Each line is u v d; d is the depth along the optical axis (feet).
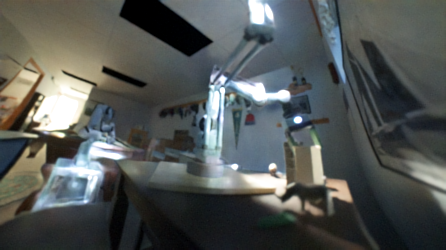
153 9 4.803
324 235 0.531
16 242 0.792
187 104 12.734
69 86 16.806
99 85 14.049
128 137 16.332
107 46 7.204
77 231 0.886
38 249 0.765
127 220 3.974
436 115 0.630
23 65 8.000
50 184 2.755
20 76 16.804
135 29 5.833
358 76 1.561
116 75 10.833
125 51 7.494
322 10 2.933
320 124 4.796
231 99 8.533
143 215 1.041
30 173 5.288
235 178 1.595
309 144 4.814
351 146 3.725
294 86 5.971
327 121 4.599
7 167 1.464
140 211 1.101
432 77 0.565
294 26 4.633
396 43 0.655
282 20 4.511
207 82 9.882
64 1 4.523
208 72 8.559
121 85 12.945
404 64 0.658
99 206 1.223
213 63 7.586
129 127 16.789
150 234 1.896
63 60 9.519
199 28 5.420
